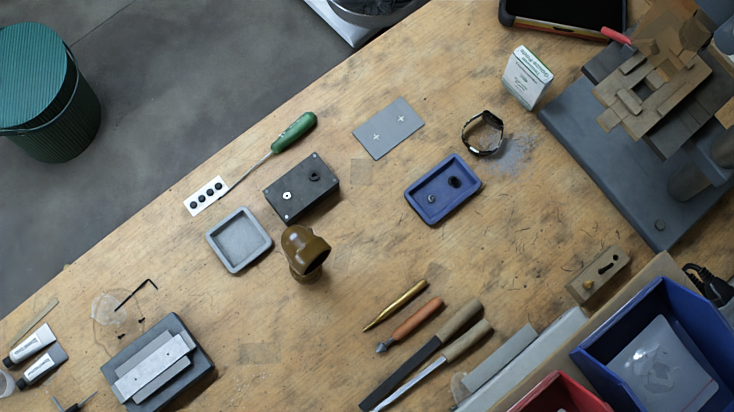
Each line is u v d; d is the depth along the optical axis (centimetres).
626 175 107.0
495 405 59.6
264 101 210.2
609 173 107.0
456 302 104.0
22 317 102.2
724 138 87.5
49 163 204.0
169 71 212.7
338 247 106.1
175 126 207.7
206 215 107.2
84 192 201.6
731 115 113.4
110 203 200.8
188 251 105.6
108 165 204.0
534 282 105.0
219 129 207.5
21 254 196.0
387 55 115.0
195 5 219.3
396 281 104.8
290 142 109.3
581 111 109.8
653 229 104.6
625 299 62.1
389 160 110.0
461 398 100.2
